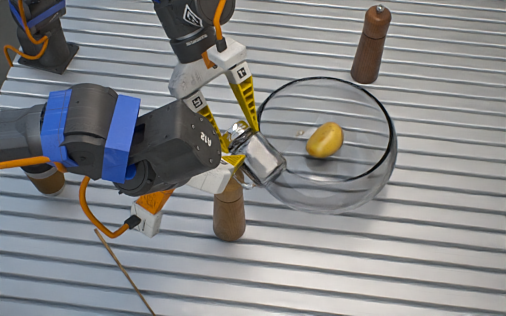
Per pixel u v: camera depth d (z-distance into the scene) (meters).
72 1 1.366
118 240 1.037
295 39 1.311
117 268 1.022
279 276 1.004
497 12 1.358
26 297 0.980
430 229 1.054
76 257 1.019
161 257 1.021
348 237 1.044
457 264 1.020
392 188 1.100
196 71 0.818
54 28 1.195
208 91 1.223
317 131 1.112
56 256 1.020
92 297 0.981
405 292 0.990
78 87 0.592
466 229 1.068
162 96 1.230
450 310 0.986
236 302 0.981
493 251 1.045
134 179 0.635
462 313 0.971
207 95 1.217
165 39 1.307
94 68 1.255
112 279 0.998
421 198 1.088
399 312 0.971
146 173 0.628
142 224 0.730
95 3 1.363
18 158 0.593
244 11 1.363
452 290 0.992
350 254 1.040
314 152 1.095
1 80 2.173
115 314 0.978
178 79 0.813
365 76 1.215
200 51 0.801
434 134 1.168
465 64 1.269
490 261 1.022
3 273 1.006
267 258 1.021
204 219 1.062
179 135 0.576
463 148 1.150
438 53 1.292
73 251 1.025
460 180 1.110
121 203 1.078
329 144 1.092
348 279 1.002
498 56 1.283
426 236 1.047
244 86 0.874
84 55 1.275
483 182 1.108
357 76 1.224
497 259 1.024
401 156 1.139
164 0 0.774
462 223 1.061
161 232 1.060
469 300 0.983
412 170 1.123
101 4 1.361
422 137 1.173
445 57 1.280
